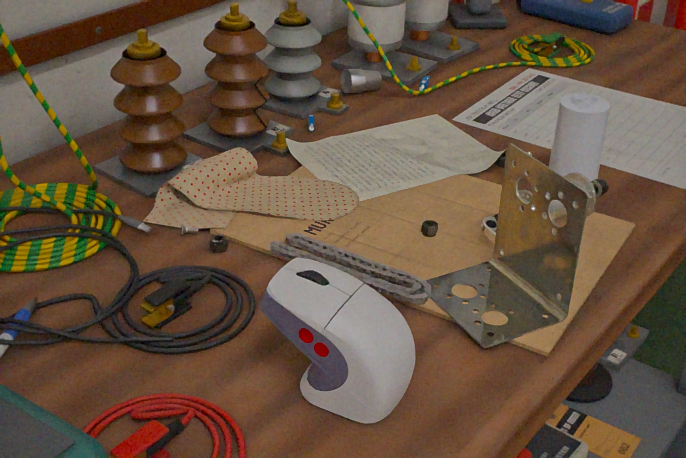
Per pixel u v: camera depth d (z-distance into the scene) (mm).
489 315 782
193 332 753
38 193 883
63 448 499
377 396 654
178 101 947
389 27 1210
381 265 828
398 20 1214
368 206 933
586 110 920
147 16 1076
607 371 1623
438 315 785
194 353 737
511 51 1320
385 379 650
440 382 714
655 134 1102
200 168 934
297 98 1145
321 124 1104
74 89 1042
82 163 913
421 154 1040
